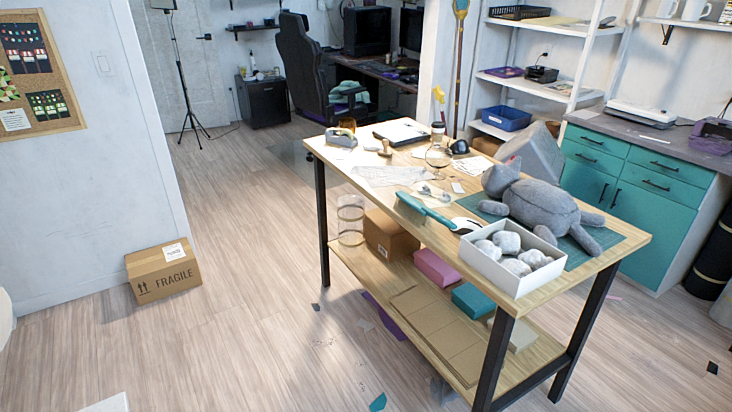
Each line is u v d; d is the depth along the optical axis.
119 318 2.149
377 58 4.198
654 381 1.836
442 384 1.776
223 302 2.249
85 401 1.748
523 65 3.124
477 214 1.358
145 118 2.035
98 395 1.772
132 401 1.748
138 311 2.191
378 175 1.600
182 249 2.330
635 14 2.355
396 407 1.727
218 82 4.312
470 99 3.137
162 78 4.097
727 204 2.154
